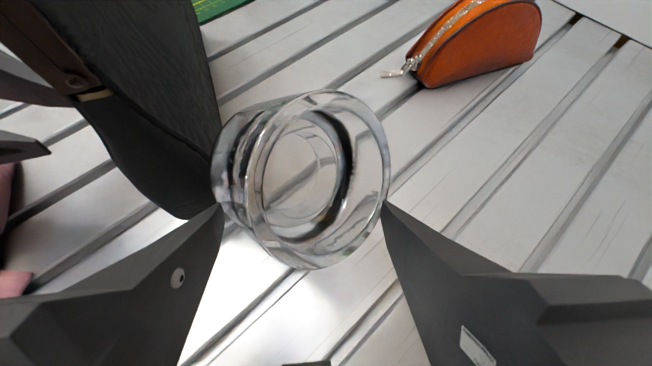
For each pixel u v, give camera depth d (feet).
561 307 0.168
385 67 0.864
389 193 0.713
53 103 0.401
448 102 0.806
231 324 0.544
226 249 0.597
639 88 0.857
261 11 0.970
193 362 0.537
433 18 1.004
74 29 0.259
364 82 0.832
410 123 0.767
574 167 0.719
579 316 0.175
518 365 0.190
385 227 0.406
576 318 0.176
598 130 0.777
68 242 0.593
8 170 0.629
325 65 0.859
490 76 0.860
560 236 0.643
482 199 0.713
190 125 0.441
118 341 0.209
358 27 0.947
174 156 0.398
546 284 0.179
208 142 0.492
